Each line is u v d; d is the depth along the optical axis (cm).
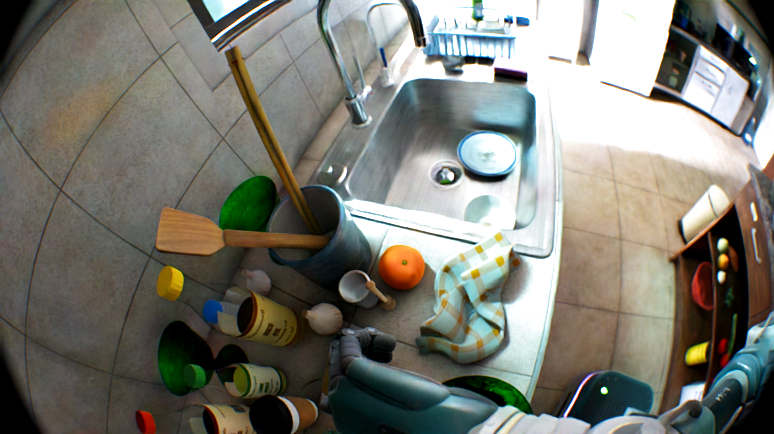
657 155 118.3
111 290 23.1
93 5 9.1
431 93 73.1
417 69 73.9
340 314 37.9
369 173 62.0
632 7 92.0
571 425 7.2
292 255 39.5
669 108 134.2
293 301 43.2
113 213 23.6
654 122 132.1
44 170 10.7
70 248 16.1
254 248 51.5
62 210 14.6
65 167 14.4
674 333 65.2
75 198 16.8
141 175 27.6
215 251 26.4
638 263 93.5
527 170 56.6
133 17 17.1
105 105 18.8
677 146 115.2
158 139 29.2
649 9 82.0
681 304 64.3
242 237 30.0
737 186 72.6
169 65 26.9
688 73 101.3
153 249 31.1
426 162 74.8
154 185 30.2
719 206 54.6
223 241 28.2
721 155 91.9
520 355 30.5
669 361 59.7
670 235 91.7
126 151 24.3
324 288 42.0
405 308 38.5
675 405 38.8
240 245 29.5
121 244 25.2
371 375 13.0
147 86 24.6
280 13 44.2
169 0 21.7
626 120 140.3
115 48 16.8
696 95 107.9
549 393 79.5
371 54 80.9
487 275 34.2
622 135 134.8
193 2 28.1
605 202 116.3
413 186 71.4
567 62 190.1
